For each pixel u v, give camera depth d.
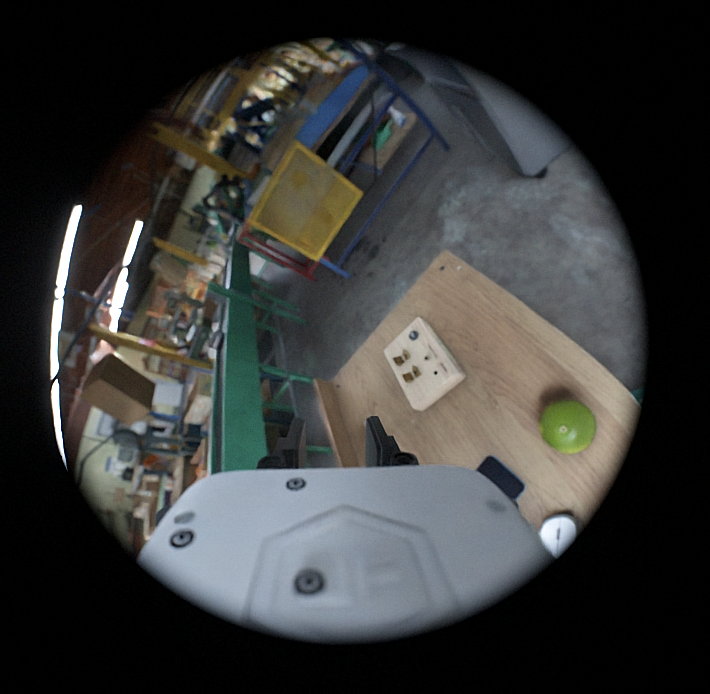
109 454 5.921
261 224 2.086
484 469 0.414
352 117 2.107
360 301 2.374
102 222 4.003
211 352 6.793
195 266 9.668
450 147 2.062
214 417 1.956
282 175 1.920
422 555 0.051
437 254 1.837
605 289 0.994
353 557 0.052
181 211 10.089
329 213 2.323
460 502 0.067
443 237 1.840
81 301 4.433
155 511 3.022
